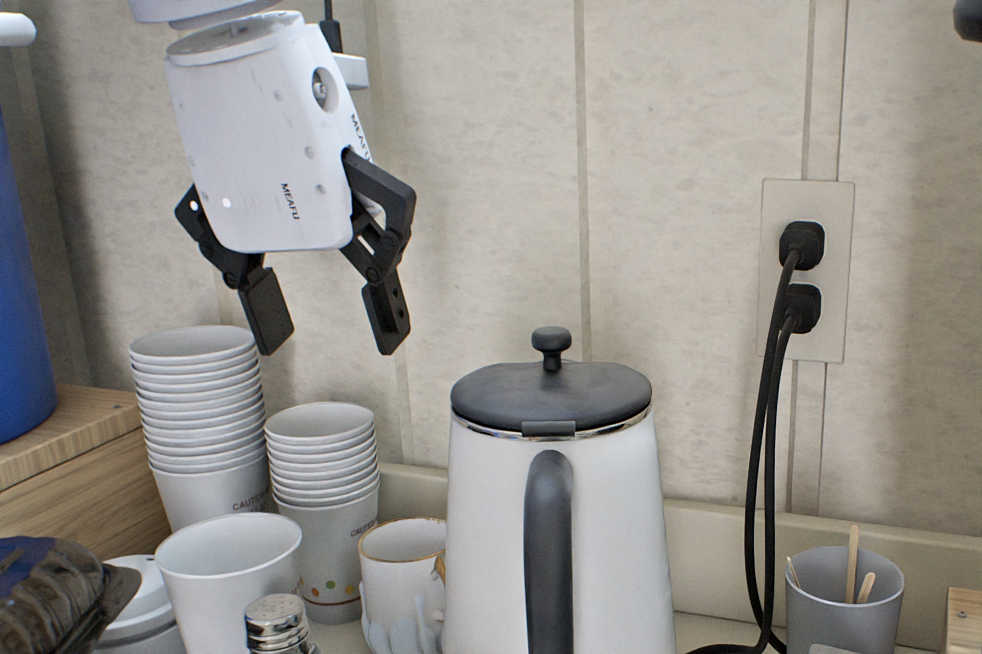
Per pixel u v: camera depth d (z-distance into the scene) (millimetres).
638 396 549
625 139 745
